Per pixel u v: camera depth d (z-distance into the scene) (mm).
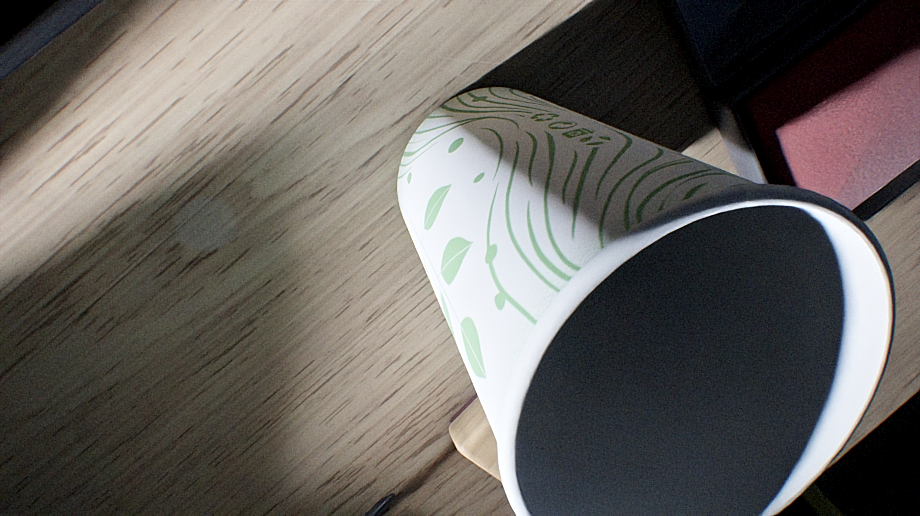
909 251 319
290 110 215
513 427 137
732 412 188
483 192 177
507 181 173
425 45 220
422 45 220
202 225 220
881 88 262
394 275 247
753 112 249
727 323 196
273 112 214
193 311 230
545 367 212
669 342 207
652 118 254
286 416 255
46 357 221
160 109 204
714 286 200
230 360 240
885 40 254
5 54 118
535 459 176
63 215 207
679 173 150
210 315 232
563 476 177
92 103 199
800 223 163
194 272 225
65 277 214
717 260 198
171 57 200
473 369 164
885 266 151
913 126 273
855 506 1959
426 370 265
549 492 168
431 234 195
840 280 164
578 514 168
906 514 1896
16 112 194
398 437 273
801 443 175
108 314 222
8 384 221
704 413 191
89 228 211
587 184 154
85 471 239
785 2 250
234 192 219
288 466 263
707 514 175
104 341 225
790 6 251
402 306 252
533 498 158
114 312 222
